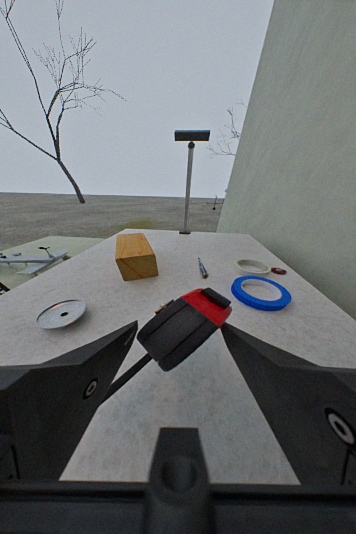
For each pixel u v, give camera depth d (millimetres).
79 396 55
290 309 271
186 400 150
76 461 115
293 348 203
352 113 395
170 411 142
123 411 141
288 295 282
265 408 62
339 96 439
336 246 399
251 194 1043
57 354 189
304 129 574
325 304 286
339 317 256
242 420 138
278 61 854
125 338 88
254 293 312
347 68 424
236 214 1351
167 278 358
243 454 120
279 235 662
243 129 1426
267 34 1071
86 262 426
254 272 357
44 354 188
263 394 63
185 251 521
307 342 212
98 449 120
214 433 130
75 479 108
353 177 375
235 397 153
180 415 140
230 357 190
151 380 165
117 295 296
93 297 289
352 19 425
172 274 376
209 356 191
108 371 72
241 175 1328
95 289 313
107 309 261
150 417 138
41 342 203
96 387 64
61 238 2609
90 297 289
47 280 339
